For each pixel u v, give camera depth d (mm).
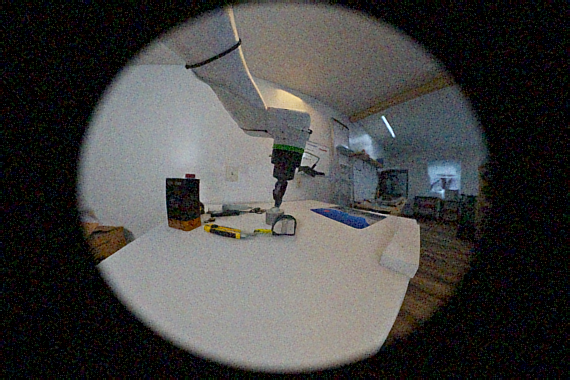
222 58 84
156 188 472
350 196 1422
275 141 273
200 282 104
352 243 233
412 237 170
